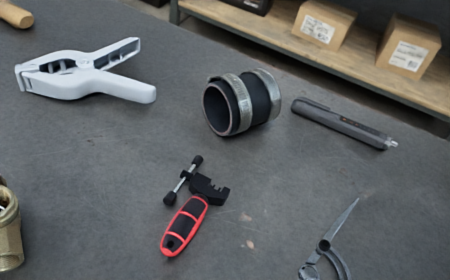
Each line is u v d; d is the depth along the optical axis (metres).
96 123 0.469
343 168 0.496
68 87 0.465
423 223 0.455
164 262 0.358
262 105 0.471
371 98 2.219
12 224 0.325
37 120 0.454
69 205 0.382
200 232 0.389
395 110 2.178
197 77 0.577
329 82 2.255
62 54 0.504
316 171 0.483
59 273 0.333
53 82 0.463
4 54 0.529
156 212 0.395
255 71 0.487
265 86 0.474
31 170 0.403
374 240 0.424
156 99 0.523
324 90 0.618
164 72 0.570
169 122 0.495
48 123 0.454
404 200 0.476
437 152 0.559
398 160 0.529
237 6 2.211
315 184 0.467
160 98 0.526
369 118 0.587
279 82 0.610
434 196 0.492
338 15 2.027
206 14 2.116
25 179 0.393
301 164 0.487
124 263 0.350
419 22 2.014
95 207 0.386
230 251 0.380
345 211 0.440
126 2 2.472
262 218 0.416
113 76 0.486
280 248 0.393
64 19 0.620
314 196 0.453
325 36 2.039
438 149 0.565
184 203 0.410
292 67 2.295
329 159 0.504
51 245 0.349
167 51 0.611
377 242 0.422
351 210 0.448
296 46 2.029
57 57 0.498
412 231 0.443
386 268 0.401
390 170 0.511
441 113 1.881
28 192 0.383
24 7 0.623
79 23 0.620
